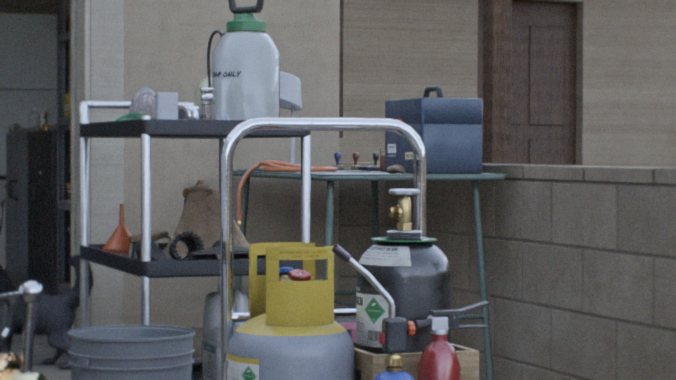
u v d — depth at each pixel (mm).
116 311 6079
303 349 2831
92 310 6047
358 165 6252
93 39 6022
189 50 6161
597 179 4886
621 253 4774
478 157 5354
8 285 3834
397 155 5471
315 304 2872
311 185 6351
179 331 3916
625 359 4750
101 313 6059
